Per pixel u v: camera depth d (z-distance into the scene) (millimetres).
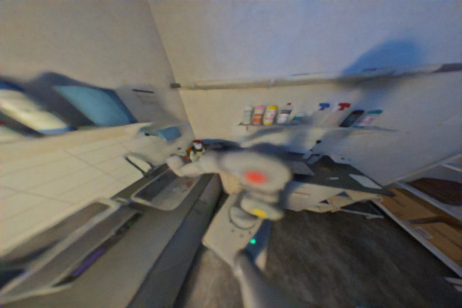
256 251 375
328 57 598
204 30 640
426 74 486
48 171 406
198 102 1011
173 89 908
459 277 744
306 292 690
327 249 893
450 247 764
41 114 309
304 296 675
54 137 308
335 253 868
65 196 457
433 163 892
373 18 479
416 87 600
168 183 880
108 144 560
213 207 1109
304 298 668
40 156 384
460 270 706
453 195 796
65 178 447
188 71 831
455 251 745
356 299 663
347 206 1104
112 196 614
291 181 781
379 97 670
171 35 695
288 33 570
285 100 814
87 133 368
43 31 350
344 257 845
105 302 283
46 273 258
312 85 707
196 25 633
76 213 375
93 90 374
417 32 477
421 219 921
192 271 781
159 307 471
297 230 1029
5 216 346
